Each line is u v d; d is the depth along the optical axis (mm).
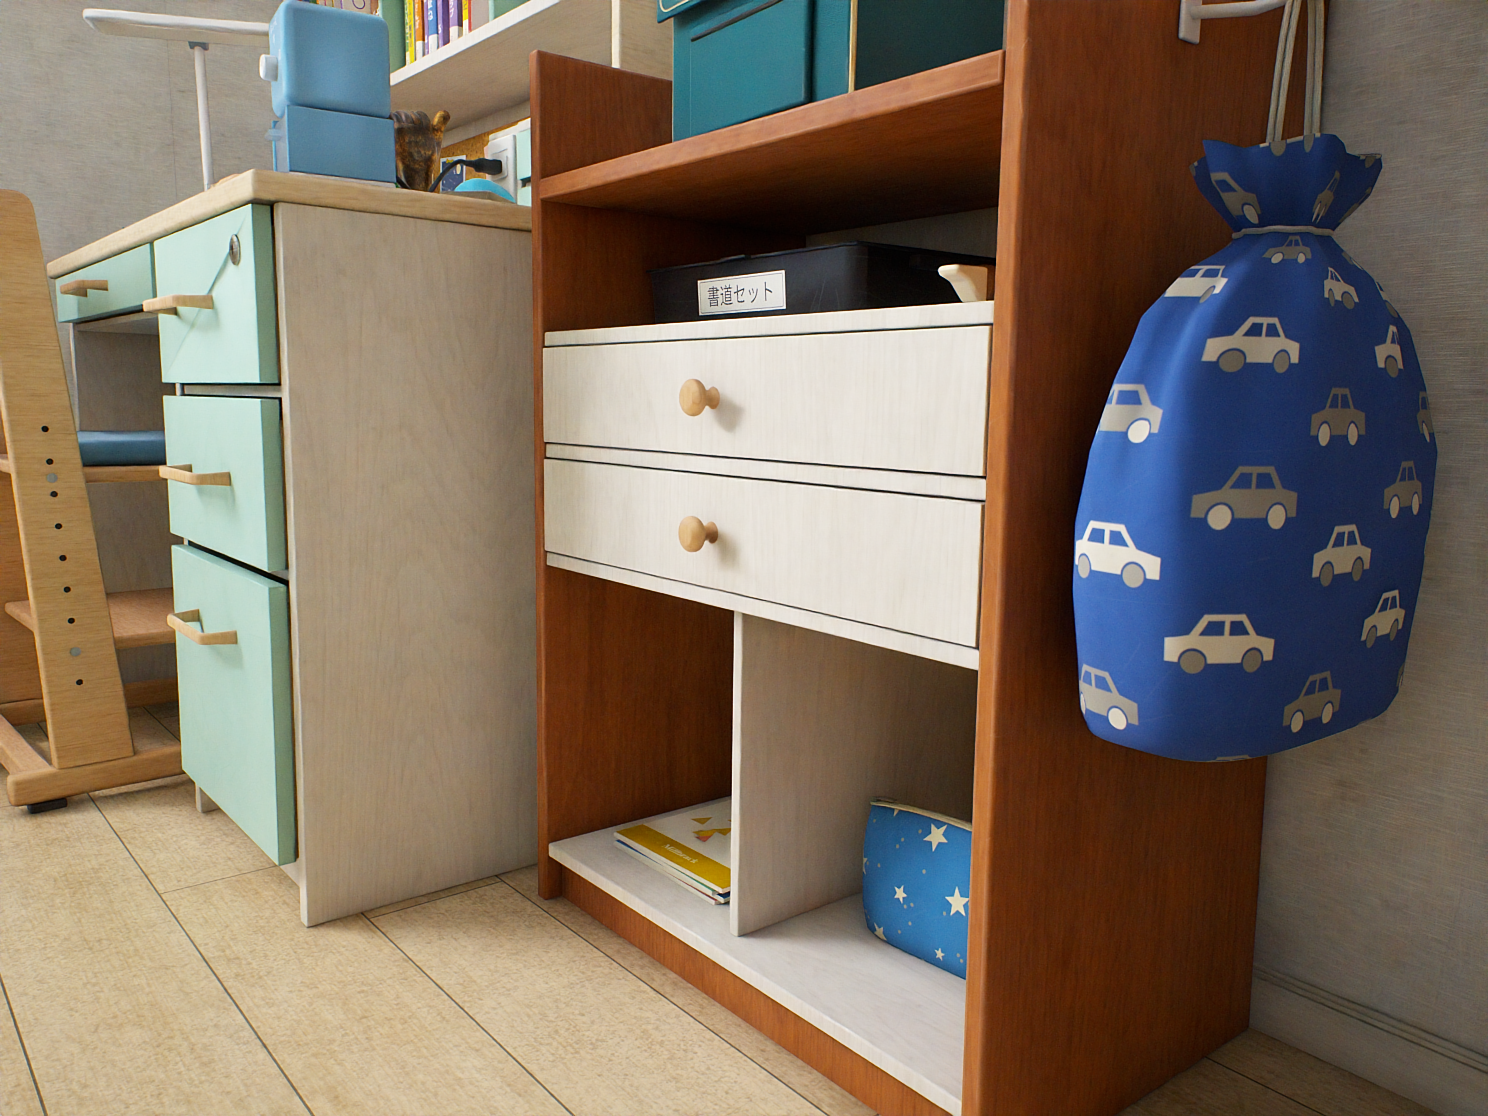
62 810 1464
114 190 2303
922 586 764
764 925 1021
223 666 1253
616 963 1085
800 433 848
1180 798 876
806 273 968
